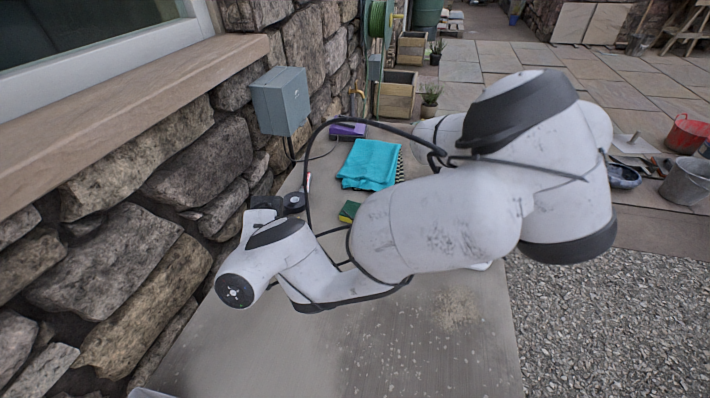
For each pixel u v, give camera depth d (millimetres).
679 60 4324
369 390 565
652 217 1952
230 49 772
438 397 554
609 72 4004
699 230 1856
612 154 2518
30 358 484
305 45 1263
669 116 3023
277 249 458
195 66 670
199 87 663
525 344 1366
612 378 1252
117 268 574
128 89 572
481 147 288
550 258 306
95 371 606
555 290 1571
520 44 5130
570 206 272
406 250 293
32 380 474
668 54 4547
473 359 602
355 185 1007
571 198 269
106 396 633
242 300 446
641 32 4769
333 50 1622
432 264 291
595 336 1385
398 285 367
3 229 398
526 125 259
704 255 1712
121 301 597
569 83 263
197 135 738
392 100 2918
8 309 441
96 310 553
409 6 4674
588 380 1249
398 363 600
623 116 3041
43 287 472
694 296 1524
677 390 1211
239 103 864
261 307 699
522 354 1334
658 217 1949
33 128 457
